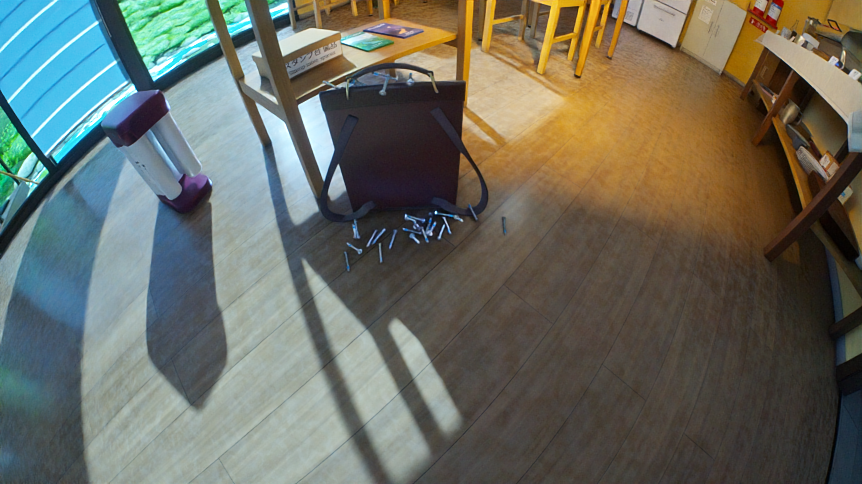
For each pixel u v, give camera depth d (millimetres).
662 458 435
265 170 953
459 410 547
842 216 414
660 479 409
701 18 1662
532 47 1546
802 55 493
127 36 1186
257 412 540
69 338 588
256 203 868
